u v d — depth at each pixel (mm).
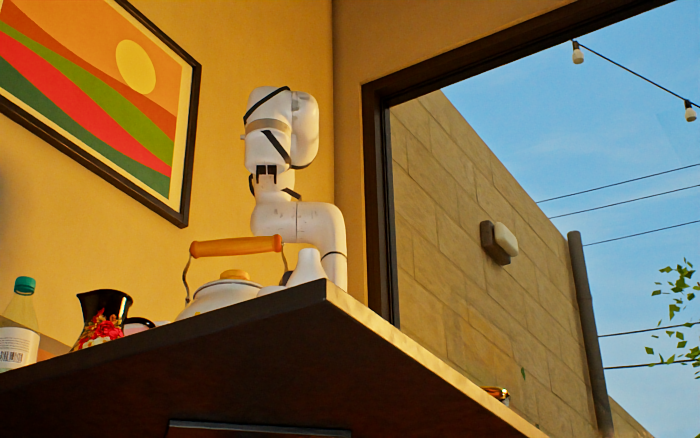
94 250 1937
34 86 1905
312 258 1119
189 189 2251
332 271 1670
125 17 2247
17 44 1897
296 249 2663
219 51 2609
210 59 2555
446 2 3097
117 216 2031
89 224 1947
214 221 2347
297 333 1056
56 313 1795
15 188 1796
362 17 3282
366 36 3227
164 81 2312
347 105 3122
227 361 1123
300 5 3160
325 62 3203
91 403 1237
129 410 1263
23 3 1948
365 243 2833
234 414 1285
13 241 1753
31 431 1329
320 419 1309
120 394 1210
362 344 1087
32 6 1969
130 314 1977
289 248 2630
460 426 1347
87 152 1970
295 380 1180
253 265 2444
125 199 2071
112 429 1329
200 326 1062
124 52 2203
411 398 1244
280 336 1063
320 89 3106
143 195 2092
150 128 2206
